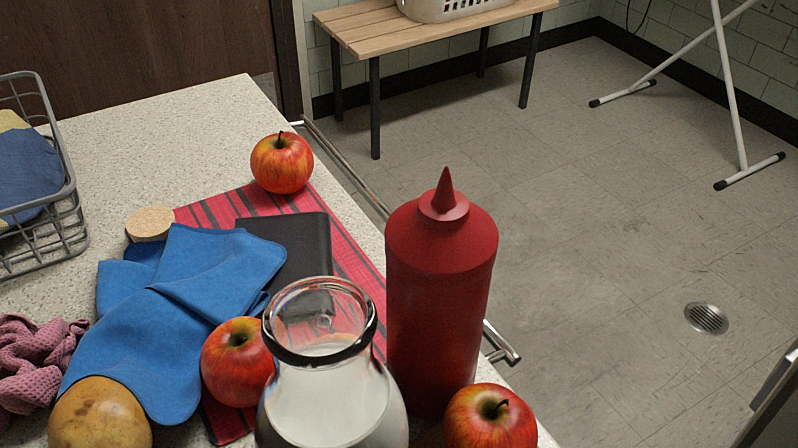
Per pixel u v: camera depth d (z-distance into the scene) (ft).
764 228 6.744
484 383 1.590
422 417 1.721
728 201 7.071
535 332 5.642
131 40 6.344
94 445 1.459
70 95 6.344
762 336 5.658
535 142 7.860
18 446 1.654
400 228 1.385
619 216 6.843
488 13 7.206
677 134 8.056
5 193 2.172
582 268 6.247
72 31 6.002
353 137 7.864
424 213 1.339
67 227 2.268
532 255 6.370
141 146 2.662
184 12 6.461
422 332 1.473
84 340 1.769
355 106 8.357
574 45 9.860
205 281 1.923
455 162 7.516
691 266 6.297
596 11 9.826
